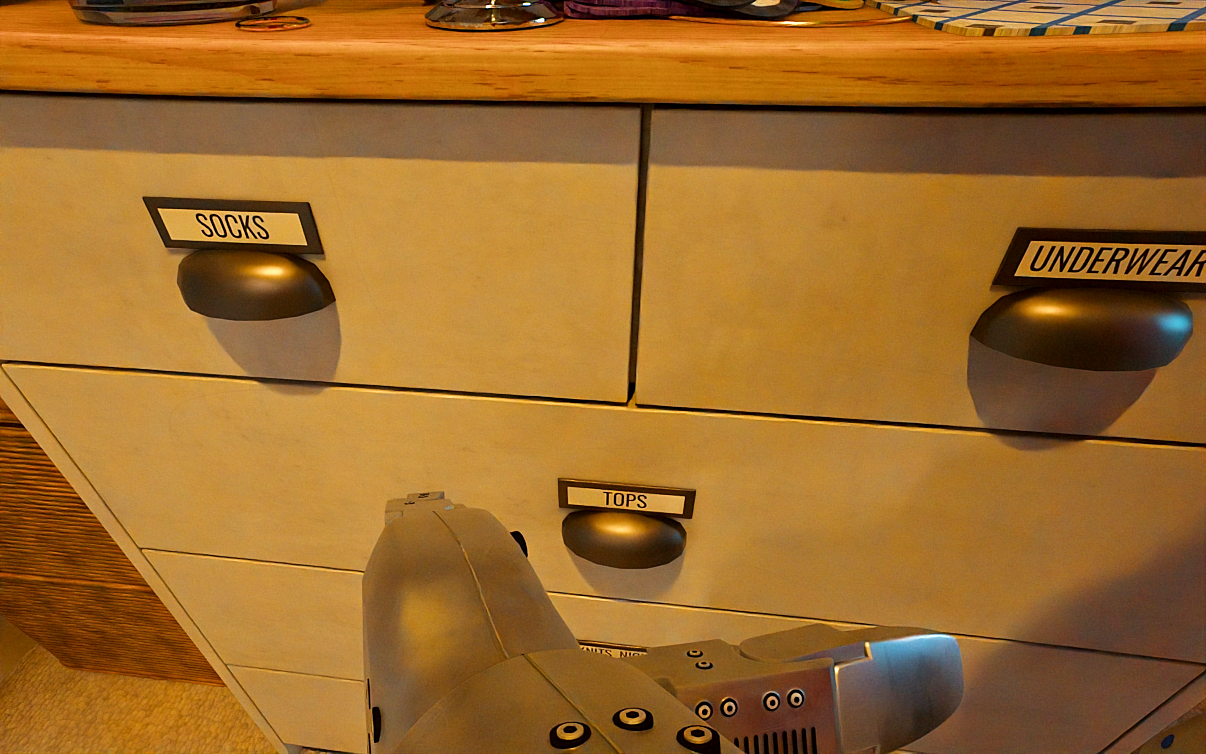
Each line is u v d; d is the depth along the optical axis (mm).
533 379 353
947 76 224
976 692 496
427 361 354
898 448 350
